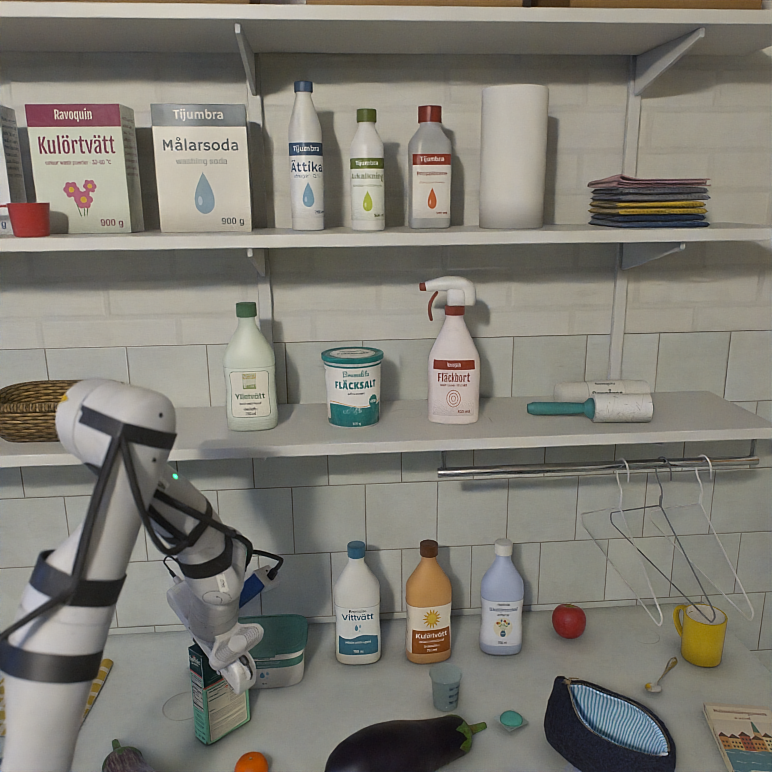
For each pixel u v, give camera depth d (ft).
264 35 3.778
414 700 4.430
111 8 3.370
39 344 4.618
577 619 4.947
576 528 5.250
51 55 4.213
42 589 2.365
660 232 3.852
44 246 3.608
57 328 4.602
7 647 2.391
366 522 5.100
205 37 3.812
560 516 5.215
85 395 2.478
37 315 4.572
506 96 3.864
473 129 4.513
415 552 5.190
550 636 5.059
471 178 4.586
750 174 4.729
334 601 4.763
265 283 4.572
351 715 4.307
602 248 4.769
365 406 4.208
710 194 4.740
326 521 5.072
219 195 3.969
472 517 5.159
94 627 2.418
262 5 3.421
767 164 4.722
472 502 5.130
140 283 4.576
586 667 4.723
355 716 4.299
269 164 4.464
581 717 3.759
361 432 4.180
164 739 4.130
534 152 3.943
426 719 3.924
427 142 4.022
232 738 4.133
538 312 4.841
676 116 4.597
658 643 4.968
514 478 5.111
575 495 5.184
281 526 5.053
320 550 5.124
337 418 4.239
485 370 4.895
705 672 4.663
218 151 3.913
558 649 4.913
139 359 4.680
